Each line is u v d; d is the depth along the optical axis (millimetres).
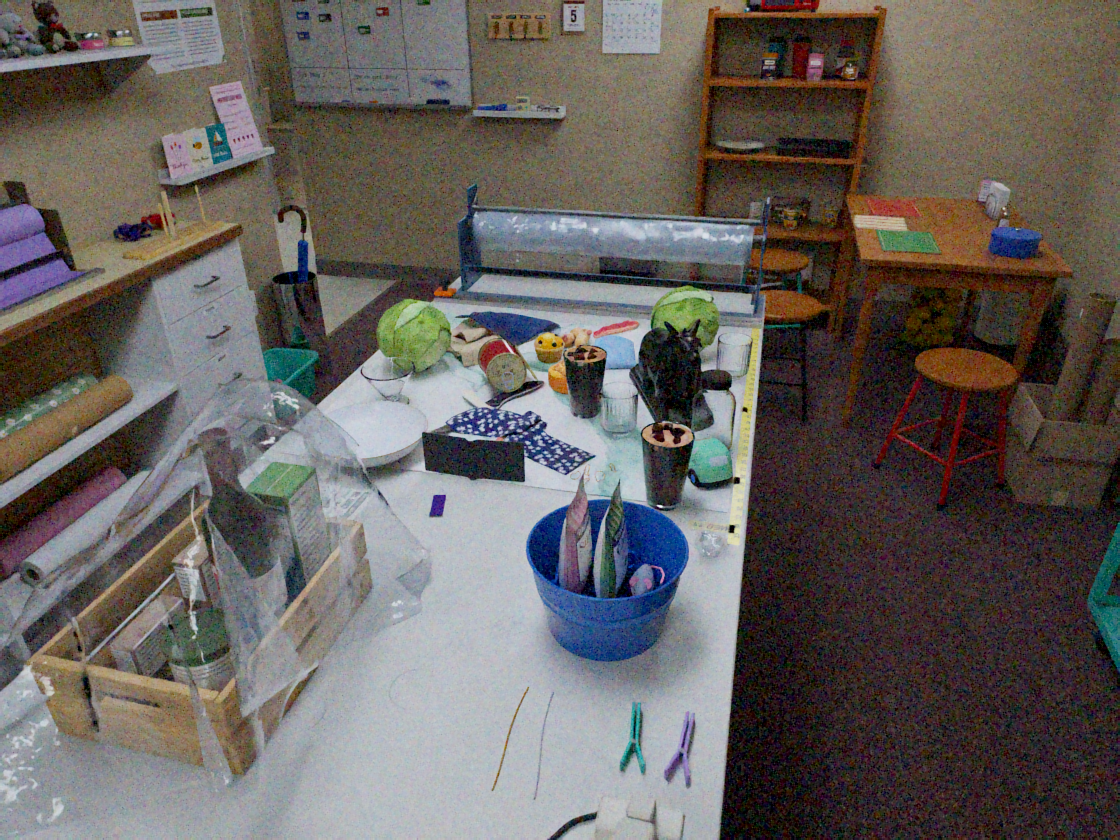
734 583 1174
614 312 2095
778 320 3252
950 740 2004
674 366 1548
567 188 4564
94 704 901
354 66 4517
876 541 2709
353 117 4675
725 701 983
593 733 944
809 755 1970
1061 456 2761
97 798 876
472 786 884
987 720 2056
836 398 3626
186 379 2794
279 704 955
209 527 910
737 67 4051
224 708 847
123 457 2969
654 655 1051
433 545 1261
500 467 1404
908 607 2426
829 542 2707
